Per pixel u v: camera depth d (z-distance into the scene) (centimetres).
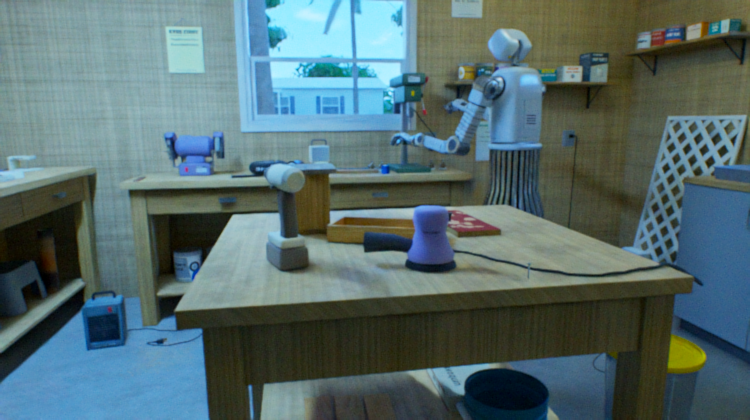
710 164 307.0
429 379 194.9
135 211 280.4
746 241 233.6
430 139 269.2
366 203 301.7
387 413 165.8
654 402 119.7
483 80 236.7
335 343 105.1
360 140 348.3
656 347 116.9
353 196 299.6
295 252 118.3
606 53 349.6
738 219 237.3
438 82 349.9
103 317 263.4
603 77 352.3
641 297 115.6
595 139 377.3
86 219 312.5
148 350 262.2
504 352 112.2
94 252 321.8
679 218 315.5
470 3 342.8
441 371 188.8
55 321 301.9
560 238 148.4
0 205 220.9
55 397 217.9
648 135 359.2
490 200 256.1
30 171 287.5
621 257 127.4
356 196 299.9
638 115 368.7
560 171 377.4
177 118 326.0
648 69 356.6
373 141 349.9
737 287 239.3
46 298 289.3
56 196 269.4
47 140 315.7
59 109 313.7
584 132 374.8
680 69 327.5
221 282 110.3
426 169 310.4
